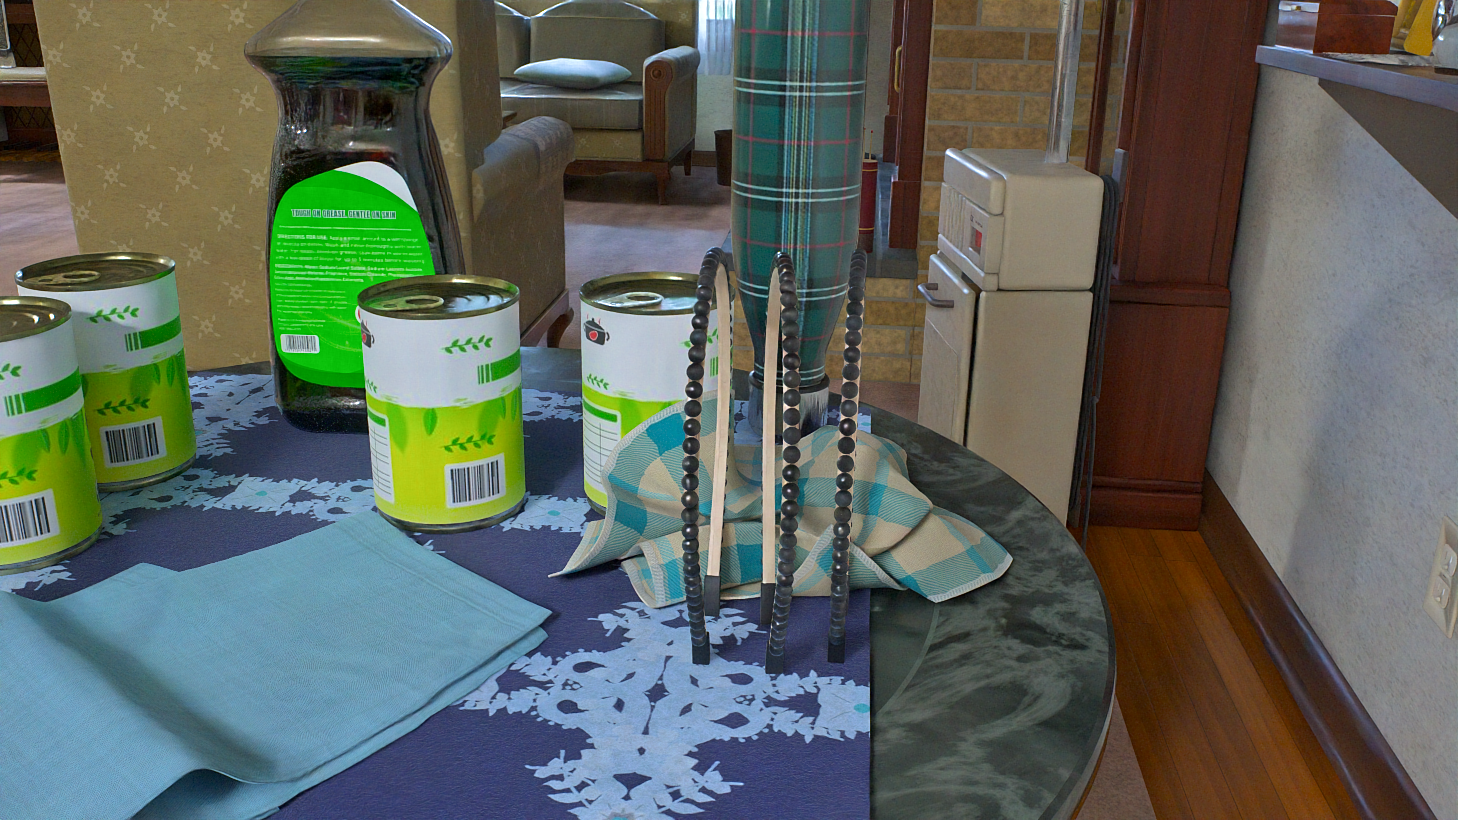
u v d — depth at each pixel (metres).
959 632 0.516
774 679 0.473
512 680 0.468
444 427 0.567
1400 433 1.472
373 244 0.669
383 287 0.600
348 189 0.660
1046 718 0.457
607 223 4.684
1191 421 2.164
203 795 0.386
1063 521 1.603
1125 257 2.115
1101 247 1.572
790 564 0.417
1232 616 1.921
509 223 2.468
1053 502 1.593
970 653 0.500
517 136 2.540
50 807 0.358
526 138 2.553
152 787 0.360
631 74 5.250
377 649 0.475
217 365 2.328
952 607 0.536
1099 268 1.581
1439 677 1.338
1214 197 2.068
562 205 2.905
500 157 2.339
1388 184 1.541
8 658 0.429
